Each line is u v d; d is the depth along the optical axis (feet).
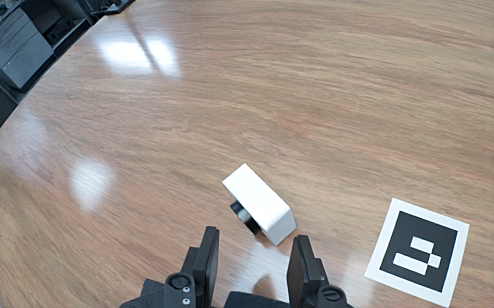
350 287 0.580
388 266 0.582
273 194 0.604
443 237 0.580
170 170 0.879
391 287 0.556
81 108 1.229
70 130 1.155
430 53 0.906
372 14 1.104
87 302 0.687
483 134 0.689
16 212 0.964
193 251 0.442
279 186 0.761
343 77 0.928
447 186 0.643
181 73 1.155
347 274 0.598
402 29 1.010
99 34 1.710
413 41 0.958
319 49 1.037
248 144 0.862
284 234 0.653
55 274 0.760
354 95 0.874
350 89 0.892
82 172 0.980
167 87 1.124
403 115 0.791
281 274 0.633
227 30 1.265
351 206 0.684
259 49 1.119
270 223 0.573
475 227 0.569
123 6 1.827
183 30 1.377
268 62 1.058
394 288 0.553
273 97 0.947
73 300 0.698
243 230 0.716
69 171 1.004
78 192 0.928
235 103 0.973
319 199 0.714
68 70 1.533
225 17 1.347
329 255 0.632
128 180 0.899
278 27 1.183
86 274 0.739
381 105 0.829
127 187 0.883
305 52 1.044
